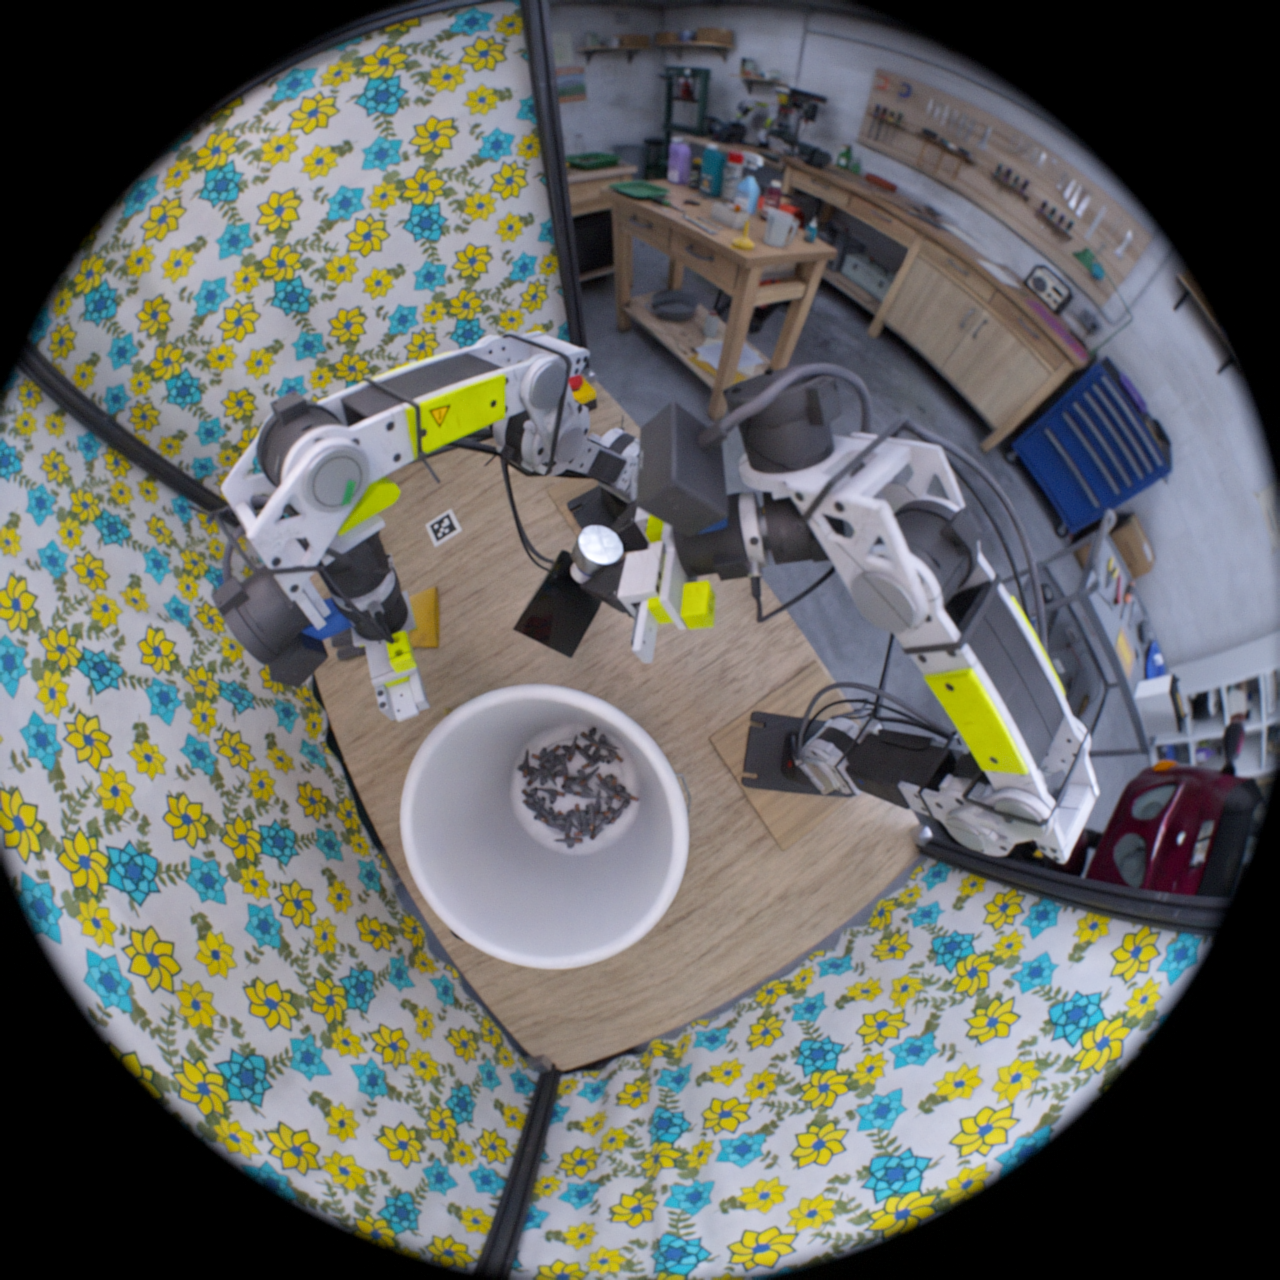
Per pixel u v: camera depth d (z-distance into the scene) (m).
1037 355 1.024
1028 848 0.804
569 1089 0.405
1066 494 1.336
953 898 0.411
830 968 0.450
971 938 0.317
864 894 0.533
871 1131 0.138
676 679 0.642
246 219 0.183
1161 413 0.624
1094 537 0.705
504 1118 0.302
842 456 0.197
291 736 0.530
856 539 0.177
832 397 0.170
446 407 0.216
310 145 0.146
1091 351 0.809
